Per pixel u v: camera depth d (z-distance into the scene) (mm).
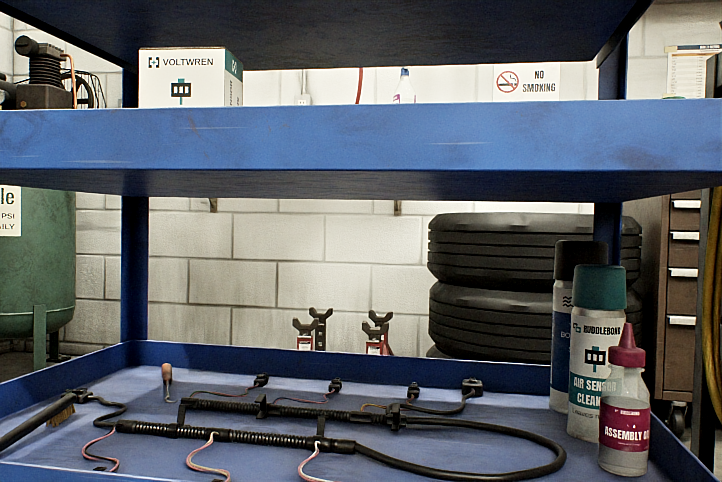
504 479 525
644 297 1882
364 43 719
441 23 643
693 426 795
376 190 613
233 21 650
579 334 644
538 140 373
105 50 773
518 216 1667
